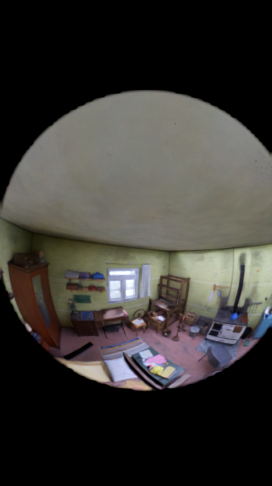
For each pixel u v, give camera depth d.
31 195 0.108
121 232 0.778
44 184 0.111
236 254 1.442
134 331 1.614
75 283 1.437
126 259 2.346
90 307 1.521
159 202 0.296
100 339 1.021
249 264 1.088
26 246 0.614
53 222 0.458
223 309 1.328
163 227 0.580
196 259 2.477
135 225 0.569
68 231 0.788
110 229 0.687
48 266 1.084
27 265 0.408
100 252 1.949
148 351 0.702
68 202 0.254
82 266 1.635
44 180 0.097
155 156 0.122
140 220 0.480
